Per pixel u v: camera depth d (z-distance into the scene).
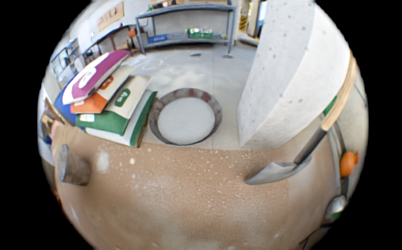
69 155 0.227
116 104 0.387
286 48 0.163
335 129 0.548
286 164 0.229
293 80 0.174
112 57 0.301
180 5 0.734
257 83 0.373
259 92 0.361
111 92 0.351
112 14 0.654
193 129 0.566
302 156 0.203
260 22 2.633
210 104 0.663
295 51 0.134
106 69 0.279
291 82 0.181
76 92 0.183
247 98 0.490
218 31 1.518
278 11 0.111
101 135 0.470
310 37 0.068
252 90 0.427
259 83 0.356
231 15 1.162
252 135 0.422
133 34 1.140
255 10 1.972
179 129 0.564
